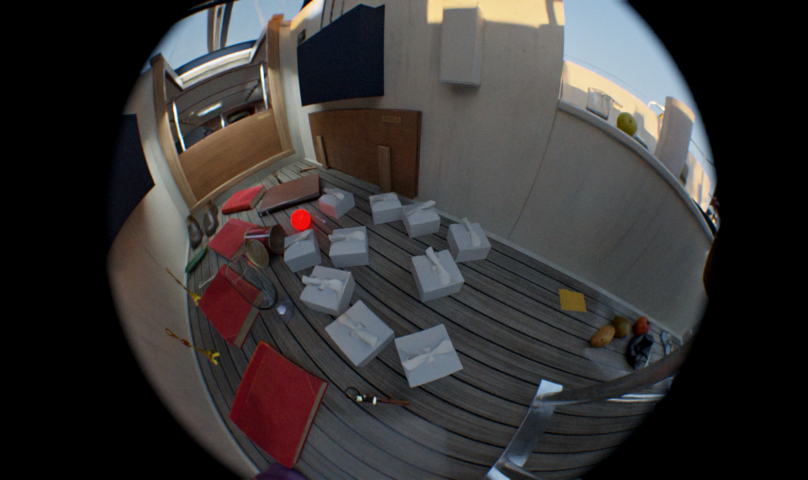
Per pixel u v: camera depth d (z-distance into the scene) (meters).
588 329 0.245
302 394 0.163
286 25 0.405
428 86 0.392
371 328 0.260
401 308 0.348
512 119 0.324
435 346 0.238
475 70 0.266
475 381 0.224
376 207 0.519
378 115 0.501
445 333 0.263
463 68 0.269
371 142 0.586
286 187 0.675
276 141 0.823
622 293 0.269
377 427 0.156
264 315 0.289
